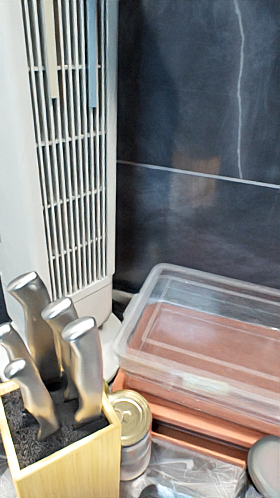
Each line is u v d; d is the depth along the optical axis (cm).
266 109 52.1
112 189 51.3
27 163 40.2
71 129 42.7
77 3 37.5
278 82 50.0
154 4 49.8
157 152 60.3
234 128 54.7
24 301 31.1
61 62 38.3
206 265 68.5
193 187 61.5
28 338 33.5
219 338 64.9
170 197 63.7
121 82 56.4
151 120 58.0
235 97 52.6
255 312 70.4
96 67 41.4
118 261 74.5
